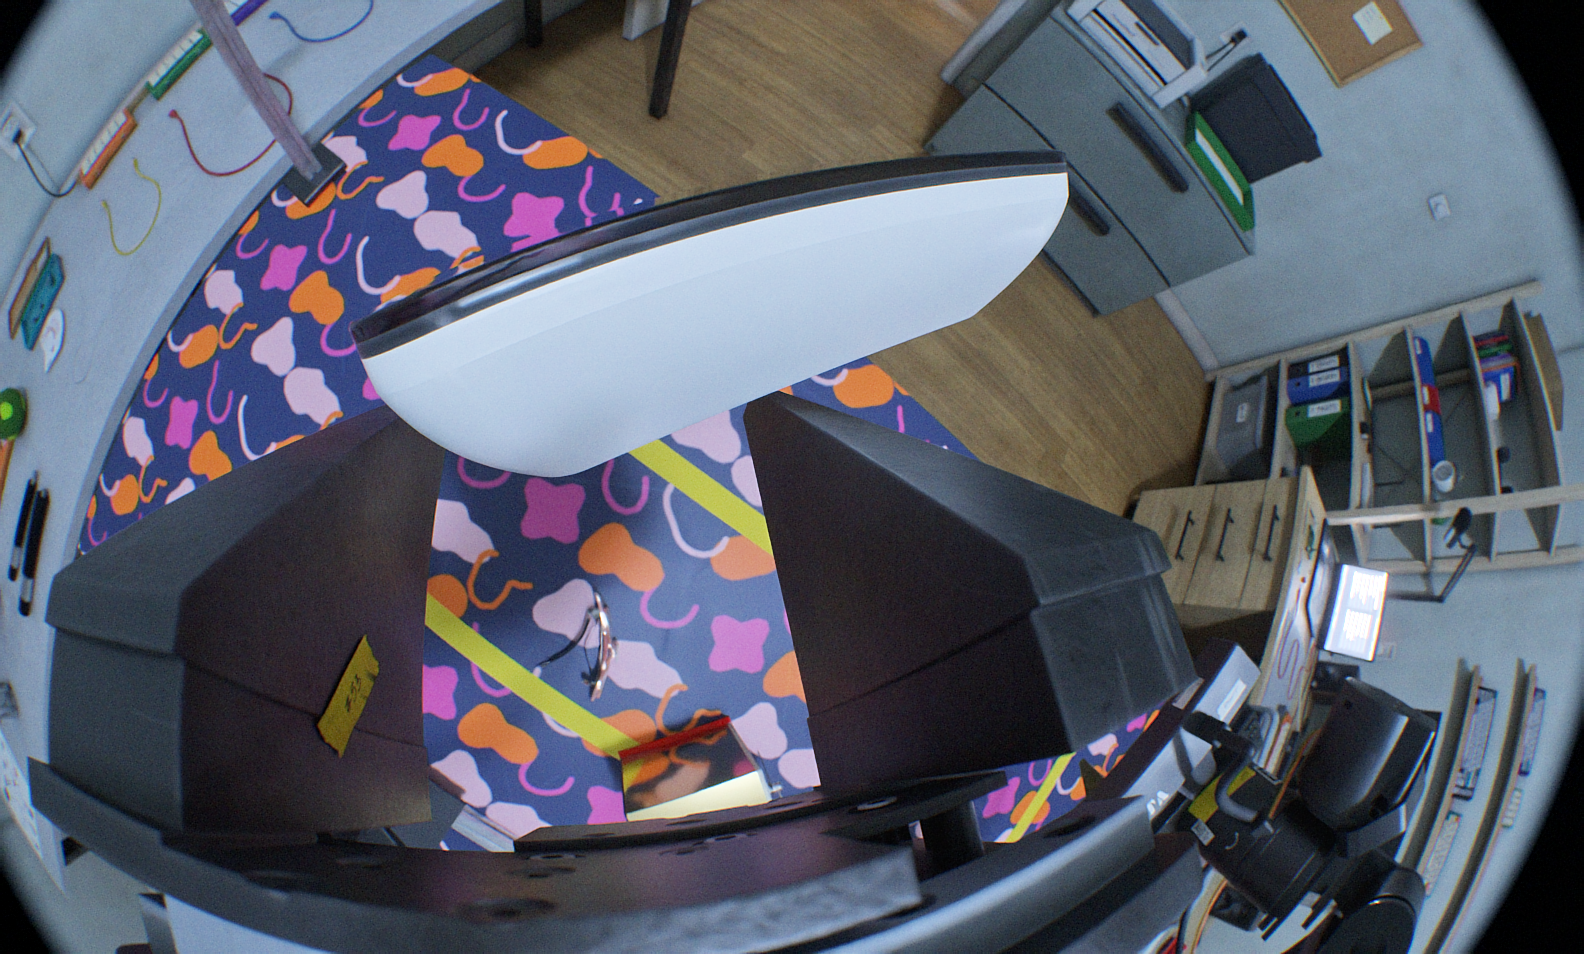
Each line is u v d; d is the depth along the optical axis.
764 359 0.092
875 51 1.532
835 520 0.083
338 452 0.057
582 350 0.068
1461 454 0.637
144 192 0.274
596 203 0.435
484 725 0.369
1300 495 0.902
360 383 0.365
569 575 0.403
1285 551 0.898
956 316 0.119
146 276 0.287
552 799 0.376
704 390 0.091
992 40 1.343
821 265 0.078
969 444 1.434
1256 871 0.126
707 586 0.432
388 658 0.066
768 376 0.099
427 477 0.094
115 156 0.236
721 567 0.436
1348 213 0.829
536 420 0.073
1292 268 1.185
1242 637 1.036
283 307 0.343
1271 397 1.548
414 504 0.085
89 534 0.235
